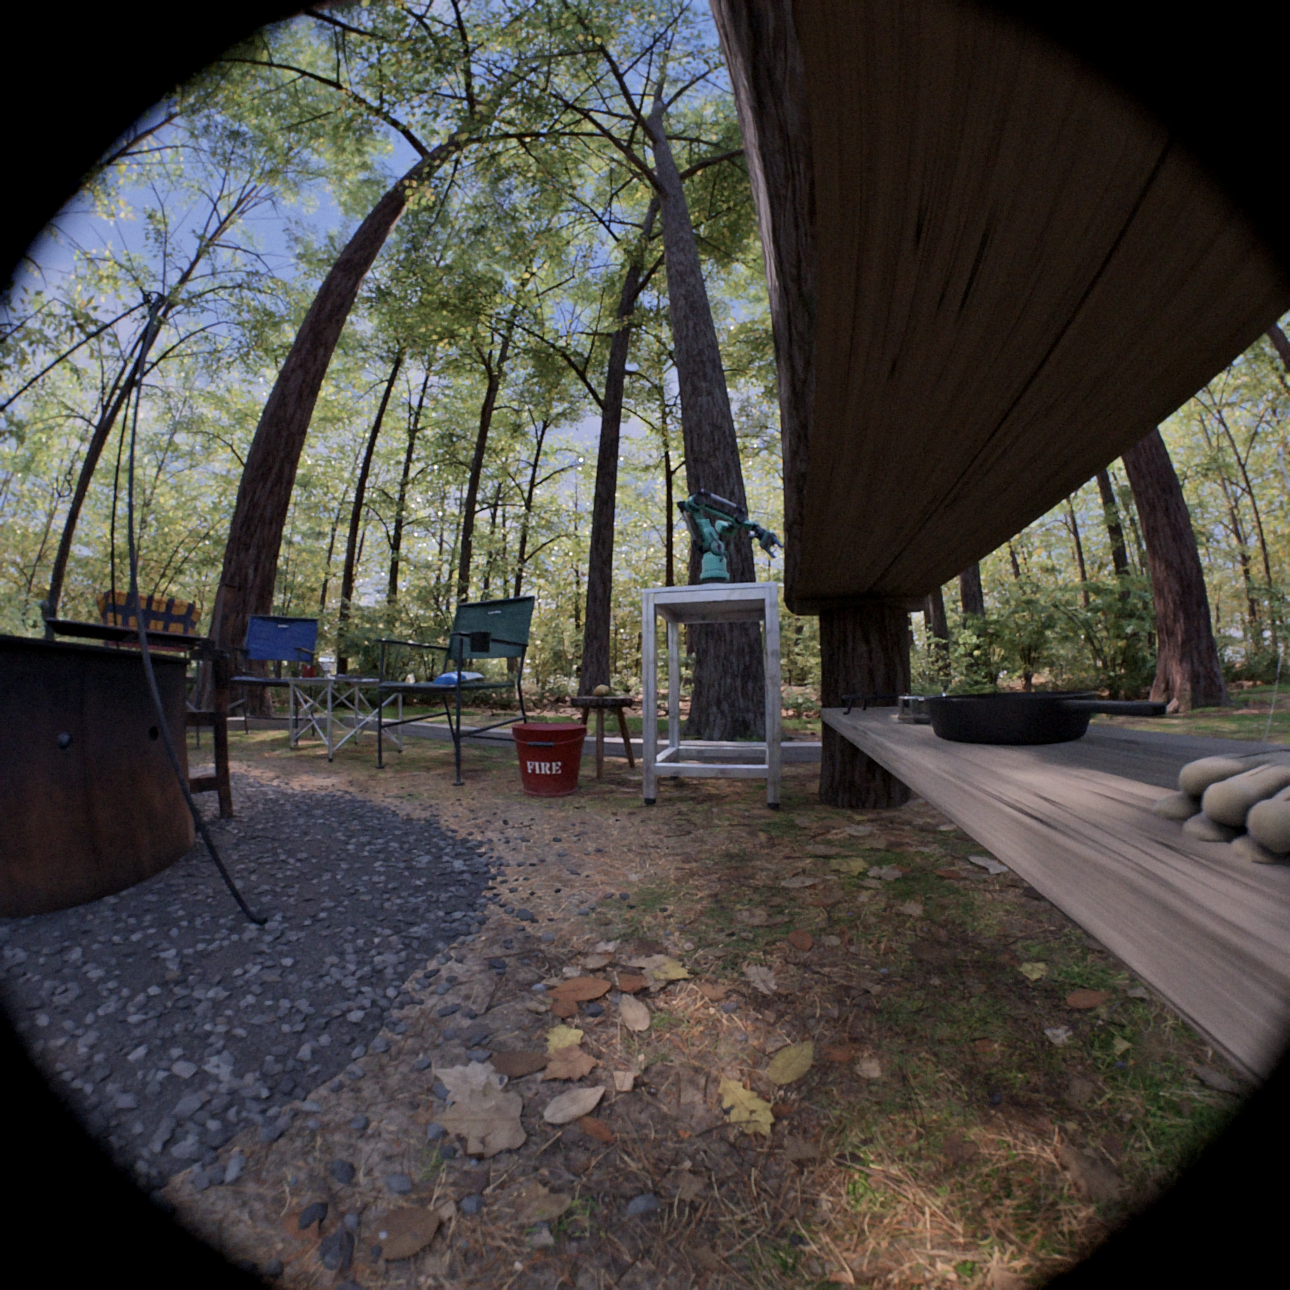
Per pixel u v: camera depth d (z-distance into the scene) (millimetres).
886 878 669
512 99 2353
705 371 3237
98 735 299
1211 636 1697
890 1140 160
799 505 657
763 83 84
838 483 548
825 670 1292
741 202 5056
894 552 831
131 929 222
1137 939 58
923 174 111
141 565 11142
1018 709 315
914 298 214
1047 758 248
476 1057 274
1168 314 107
